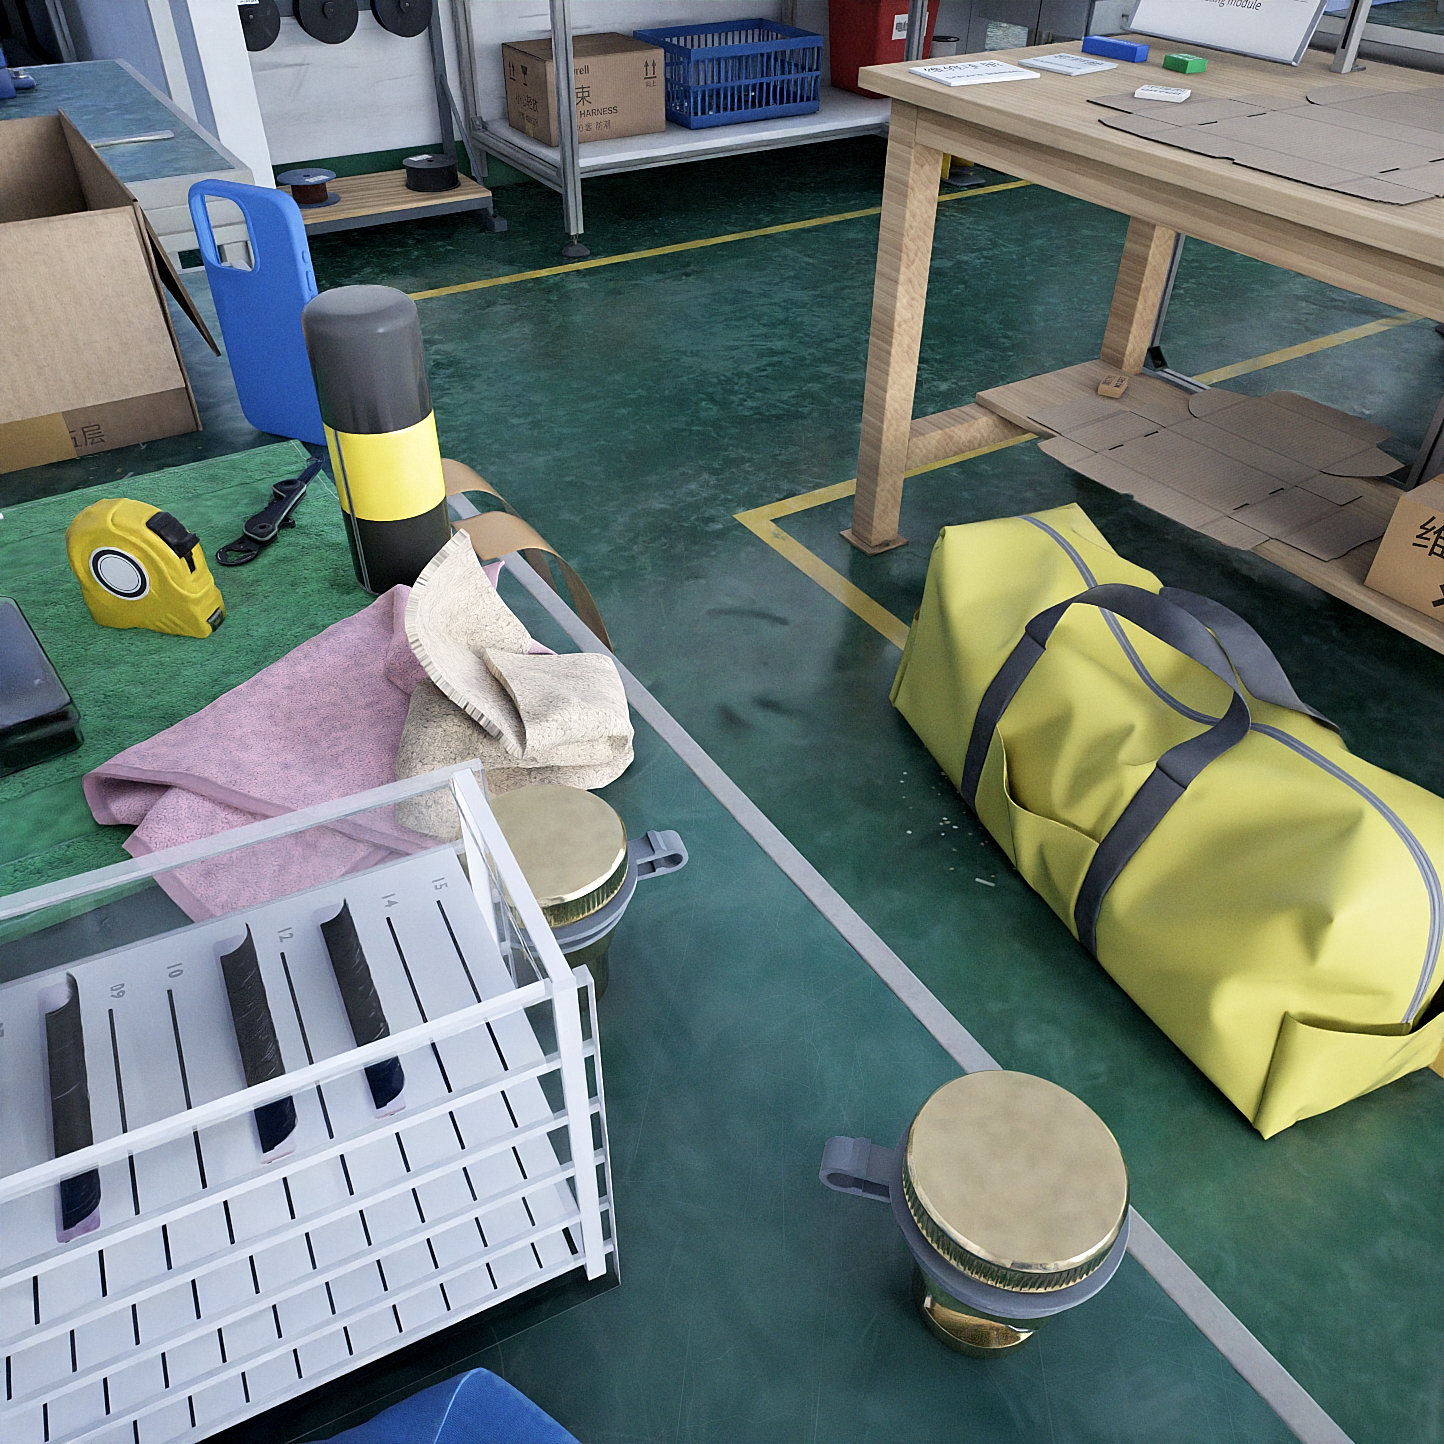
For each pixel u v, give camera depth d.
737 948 0.435
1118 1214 0.282
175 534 0.548
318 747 0.497
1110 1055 1.299
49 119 0.841
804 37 3.625
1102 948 1.323
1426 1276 1.113
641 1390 0.317
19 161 0.845
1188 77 1.651
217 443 0.748
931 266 3.321
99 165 0.743
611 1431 0.309
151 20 2.433
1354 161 1.297
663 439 2.463
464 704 0.457
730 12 4.003
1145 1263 0.345
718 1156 0.370
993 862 1.526
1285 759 1.176
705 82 3.897
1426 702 1.795
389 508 0.570
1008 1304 0.280
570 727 0.466
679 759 0.517
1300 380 2.730
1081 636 1.407
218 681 0.549
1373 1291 1.101
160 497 0.684
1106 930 1.289
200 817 0.460
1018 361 2.801
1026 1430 0.310
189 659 0.563
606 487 2.299
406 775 0.464
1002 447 2.448
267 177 2.714
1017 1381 0.320
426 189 3.447
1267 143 1.355
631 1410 0.313
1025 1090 0.308
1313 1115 1.223
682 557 2.100
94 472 0.717
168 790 0.467
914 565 2.087
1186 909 1.187
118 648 0.569
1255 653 1.232
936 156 1.730
